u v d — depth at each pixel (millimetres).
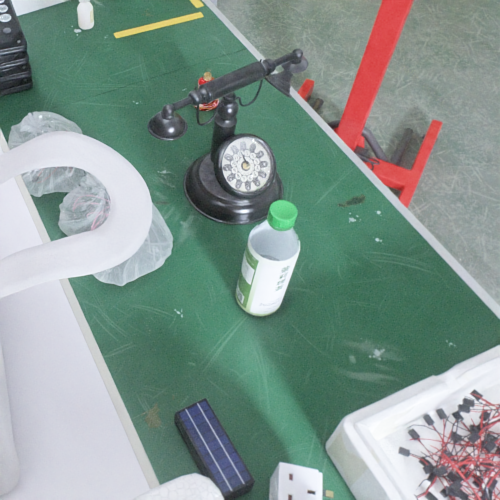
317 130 1135
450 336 871
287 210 761
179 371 861
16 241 584
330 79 2316
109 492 441
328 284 934
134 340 894
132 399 840
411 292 918
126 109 1198
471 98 2212
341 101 2239
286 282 846
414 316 893
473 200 1930
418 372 841
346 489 755
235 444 796
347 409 815
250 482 732
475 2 2561
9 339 520
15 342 518
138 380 856
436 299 908
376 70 1665
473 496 723
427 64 2338
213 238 998
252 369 857
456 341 866
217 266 964
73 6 1423
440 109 2186
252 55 1279
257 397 832
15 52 1173
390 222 998
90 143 402
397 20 1540
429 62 2345
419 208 1922
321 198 1036
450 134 2109
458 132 2113
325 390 833
